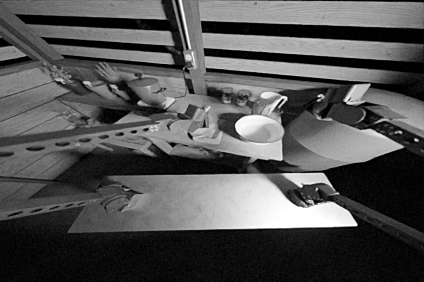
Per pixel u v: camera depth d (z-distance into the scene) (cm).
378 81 62.1
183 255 86.0
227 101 77.3
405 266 83.8
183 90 98.4
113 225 46.7
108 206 39.0
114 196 39.2
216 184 58.3
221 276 79.5
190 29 53.4
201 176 60.9
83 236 92.3
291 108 91.2
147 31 64.0
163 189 56.3
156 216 49.0
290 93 79.6
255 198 54.2
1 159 16.0
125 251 86.9
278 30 175.3
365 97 46.4
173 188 56.7
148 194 54.7
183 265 82.6
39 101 98.2
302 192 47.5
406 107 41.7
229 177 60.8
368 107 25.6
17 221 98.0
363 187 121.3
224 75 74.2
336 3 42.6
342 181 125.2
